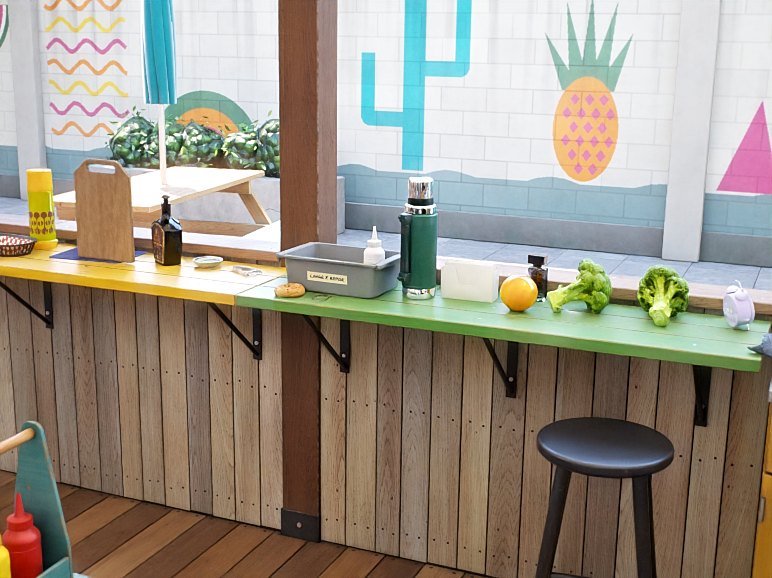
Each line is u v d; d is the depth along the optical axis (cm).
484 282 294.8
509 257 827.6
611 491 309.9
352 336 333.7
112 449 383.4
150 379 369.5
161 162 657.6
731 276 772.3
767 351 247.9
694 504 300.7
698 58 784.4
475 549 332.2
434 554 338.5
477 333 272.7
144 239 355.6
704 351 251.7
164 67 637.0
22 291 384.6
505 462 321.6
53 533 177.8
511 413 317.4
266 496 360.4
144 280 315.7
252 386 352.9
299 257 301.8
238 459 361.6
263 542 354.1
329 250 321.6
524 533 324.1
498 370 301.2
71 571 178.7
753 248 804.6
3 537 173.1
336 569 336.8
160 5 629.0
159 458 375.4
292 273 305.3
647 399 299.9
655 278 278.6
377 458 339.4
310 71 318.8
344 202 913.5
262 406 353.2
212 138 919.5
